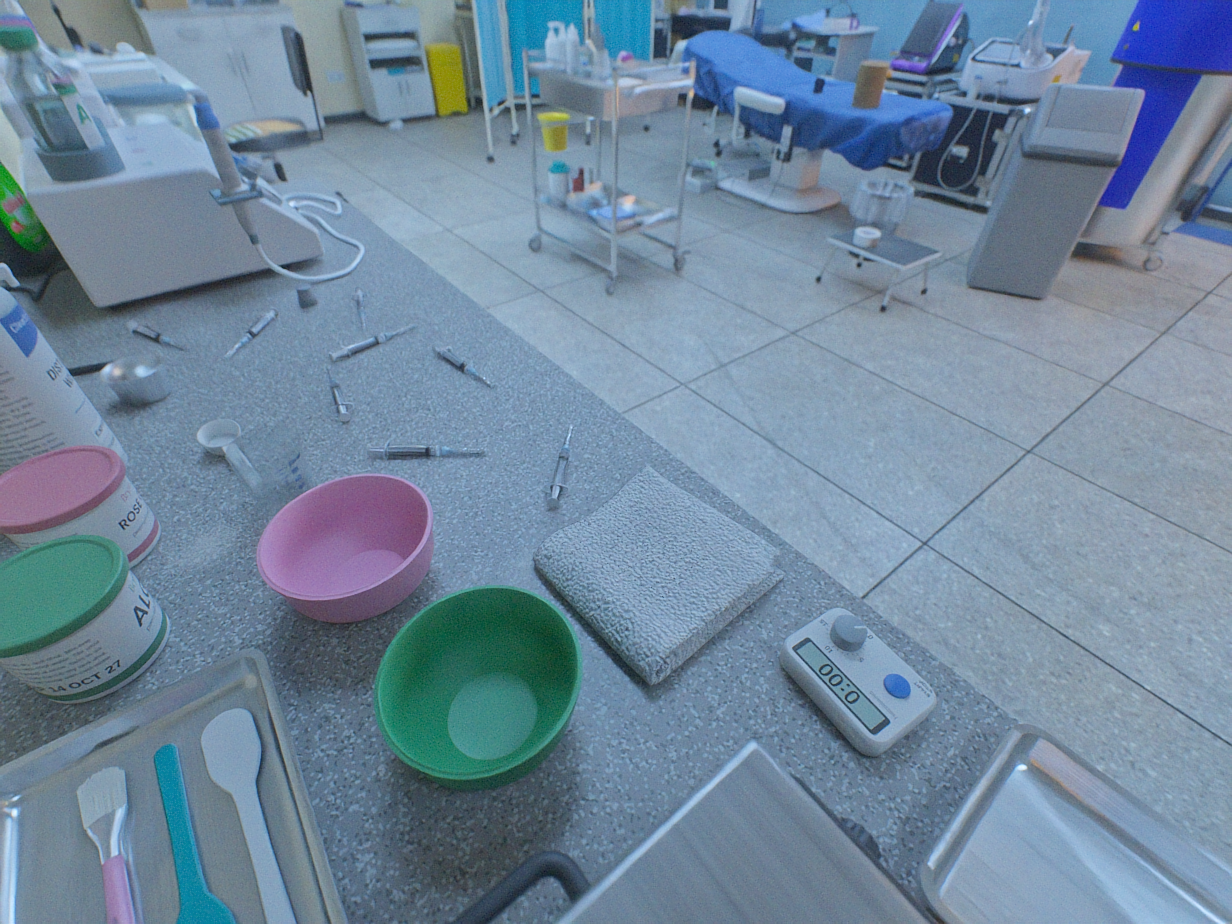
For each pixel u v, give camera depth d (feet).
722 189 13.287
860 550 5.358
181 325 2.584
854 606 1.512
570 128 17.574
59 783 1.174
